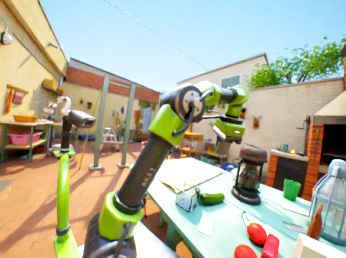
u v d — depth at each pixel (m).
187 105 0.159
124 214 0.129
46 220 0.823
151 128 0.161
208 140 3.429
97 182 1.608
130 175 0.149
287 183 0.535
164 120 0.157
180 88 0.155
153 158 0.151
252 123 2.639
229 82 6.320
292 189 0.511
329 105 1.281
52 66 2.983
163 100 0.189
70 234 0.231
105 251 0.106
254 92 2.653
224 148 0.322
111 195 0.151
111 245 0.111
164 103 0.182
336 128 1.461
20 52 1.626
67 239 0.218
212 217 0.385
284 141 2.076
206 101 0.189
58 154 0.322
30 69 2.004
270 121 2.322
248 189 0.506
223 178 0.770
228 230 0.328
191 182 0.626
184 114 0.159
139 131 5.966
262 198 0.529
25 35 1.642
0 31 1.169
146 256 0.314
